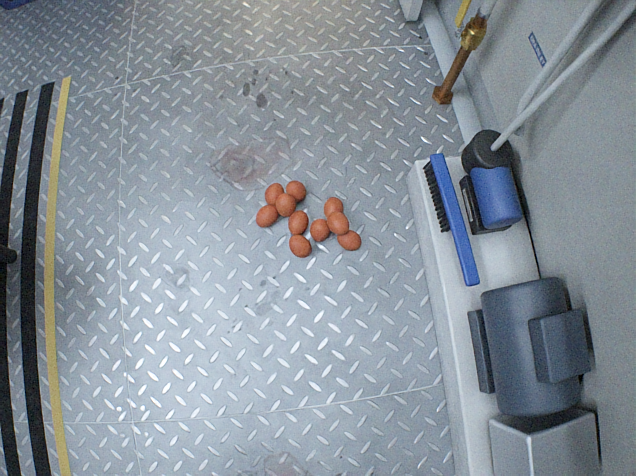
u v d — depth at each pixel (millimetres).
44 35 1018
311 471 742
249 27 1000
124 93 953
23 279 832
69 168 901
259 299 827
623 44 412
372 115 931
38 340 799
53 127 932
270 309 822
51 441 743
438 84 956
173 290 830
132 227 864
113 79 964
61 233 860
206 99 943
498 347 591
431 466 742
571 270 632
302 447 754
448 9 956
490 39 767
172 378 786
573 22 499
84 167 901
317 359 798
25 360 785
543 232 711
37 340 799
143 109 939
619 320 511
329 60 971
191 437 757
